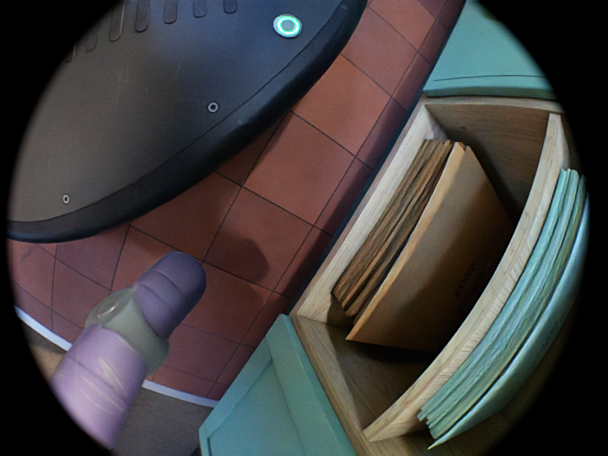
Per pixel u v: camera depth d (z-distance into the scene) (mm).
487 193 335
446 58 303
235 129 167
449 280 367
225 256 469
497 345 164
